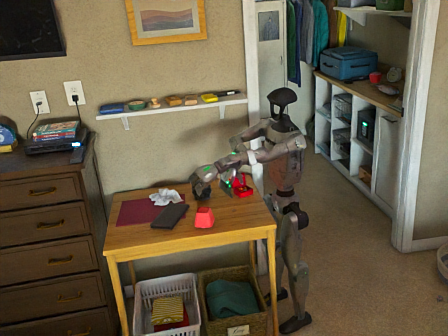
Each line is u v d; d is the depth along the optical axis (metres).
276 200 2.227
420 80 2.505
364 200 3.670
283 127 2.062
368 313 2.476
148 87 2.290
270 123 2.189
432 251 2.962
